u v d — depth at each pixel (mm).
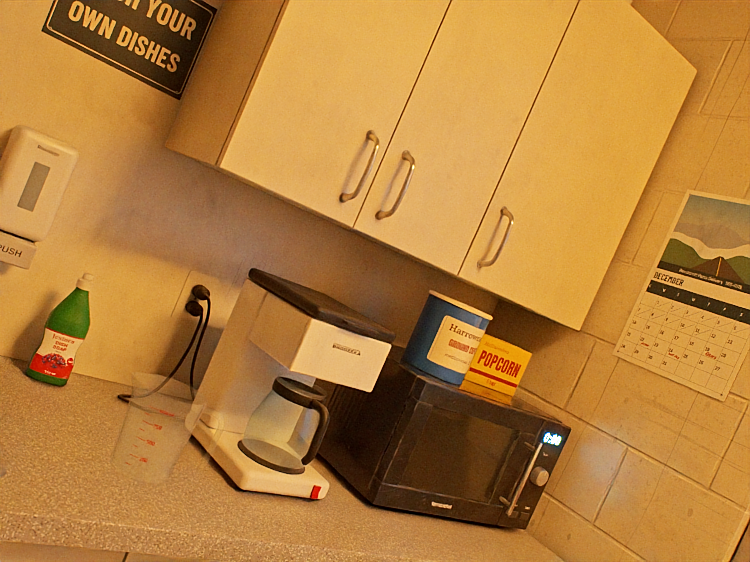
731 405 1531
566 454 1801
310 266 1766
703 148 1765
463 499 1614
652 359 1698
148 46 1430
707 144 1760
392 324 1949
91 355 1543
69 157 1324
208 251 1617
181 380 1669
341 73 1312
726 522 1470
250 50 1287
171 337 1627
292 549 1168
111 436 1281
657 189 1830
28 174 1296
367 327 1326
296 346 1265
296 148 1306
